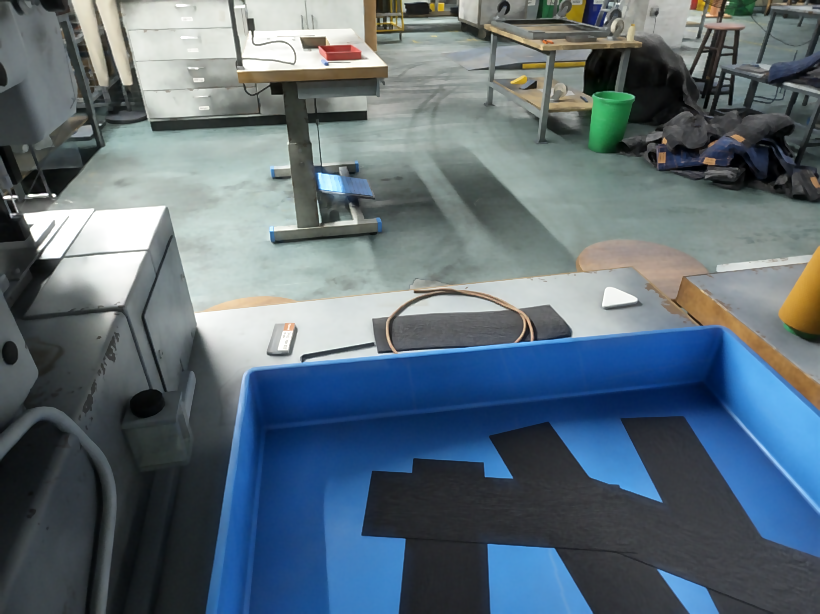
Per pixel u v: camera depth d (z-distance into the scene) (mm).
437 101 4920
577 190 3106
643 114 4260
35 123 428
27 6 371
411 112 4591
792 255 2445
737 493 447
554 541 408
